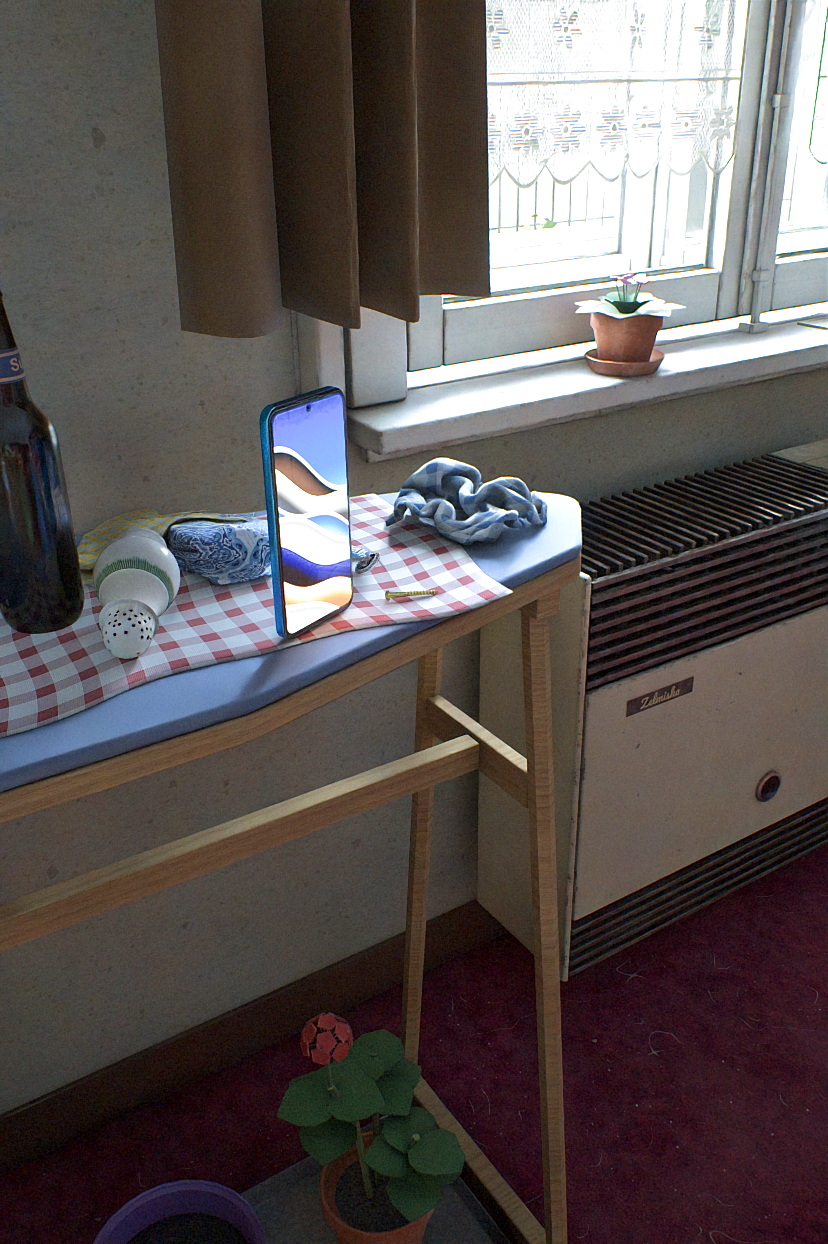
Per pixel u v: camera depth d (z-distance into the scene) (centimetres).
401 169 86.4
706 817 148.7
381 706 142.3
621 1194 131.8
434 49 93.9
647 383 133.2
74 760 63.8
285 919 146.9
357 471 127.0
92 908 88.2
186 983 141.6
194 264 86.3
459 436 120.9
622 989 161.6
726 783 148.3
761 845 159.8
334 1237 127.4
